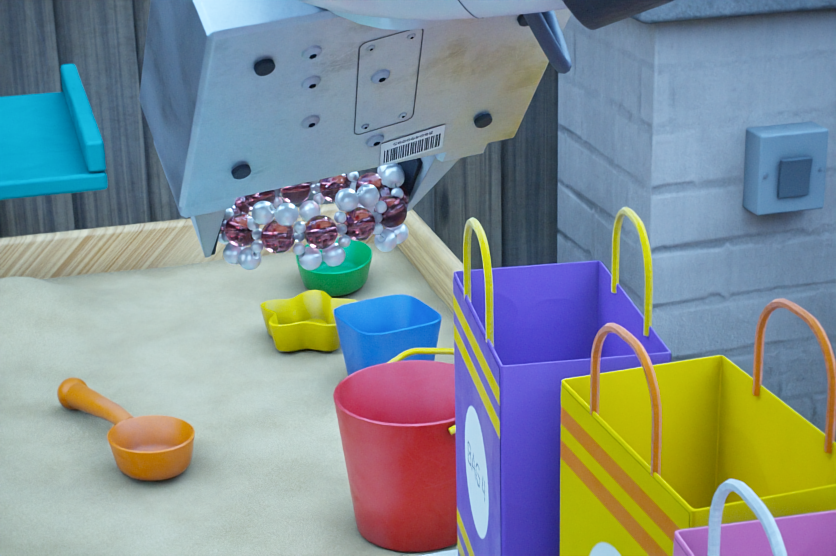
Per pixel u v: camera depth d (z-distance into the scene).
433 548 1.256
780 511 0.615
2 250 1.844
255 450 1.437
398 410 1.325
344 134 0.508
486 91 0.518
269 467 1.403
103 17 2.100
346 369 1.603
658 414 0.624
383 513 1.246
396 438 1.210
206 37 0.439
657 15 1.851
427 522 1.244
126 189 2.180
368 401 1.310
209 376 1.594
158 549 1.276
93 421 1.501
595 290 0.870
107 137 2.153
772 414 0.700
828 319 2.083
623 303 0.820
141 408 1.527
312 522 1.309
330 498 1.346
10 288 1.707
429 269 1.817
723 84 1.935
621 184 2.047
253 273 1.872
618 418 0.734
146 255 1.891
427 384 1.320
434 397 1.321
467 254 0.813
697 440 0.751
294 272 1.870
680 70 1.914
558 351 0.878
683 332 2.031
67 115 0.392
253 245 0.561
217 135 0.480
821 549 0.604
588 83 2.119
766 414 0.705
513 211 2.351
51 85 2.107
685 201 1.972
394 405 1.323
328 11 0.450
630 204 2.025
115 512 1.332
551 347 0.877
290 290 1.813
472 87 0.513
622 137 2.026
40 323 1.679
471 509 0.848
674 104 1.926
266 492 1.361
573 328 0.875
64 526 1.314
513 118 0.541
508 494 0.756
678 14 1.858
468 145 0.545
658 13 1.850
